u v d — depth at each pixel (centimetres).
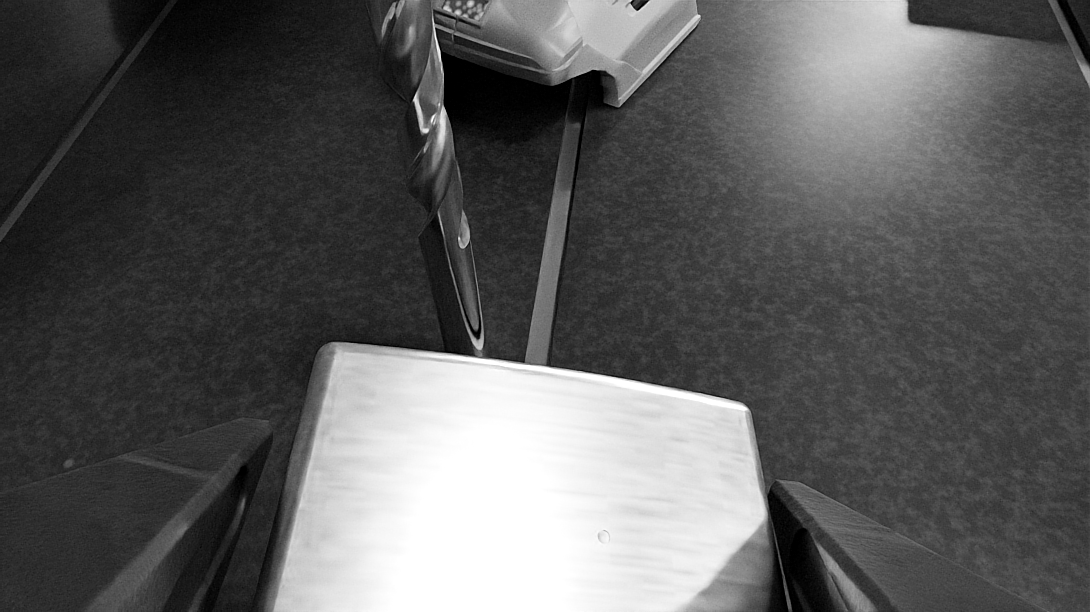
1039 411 18.0
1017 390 18.4
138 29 29.4
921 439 17.7
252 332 20.4
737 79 25.9
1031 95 24.8
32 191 24.5
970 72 25.6
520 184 23.3
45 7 30.6
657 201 22.7
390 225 22.5
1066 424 17.8
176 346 20.2
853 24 27.5
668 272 21.0
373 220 22.7
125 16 29.9
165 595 6.9
